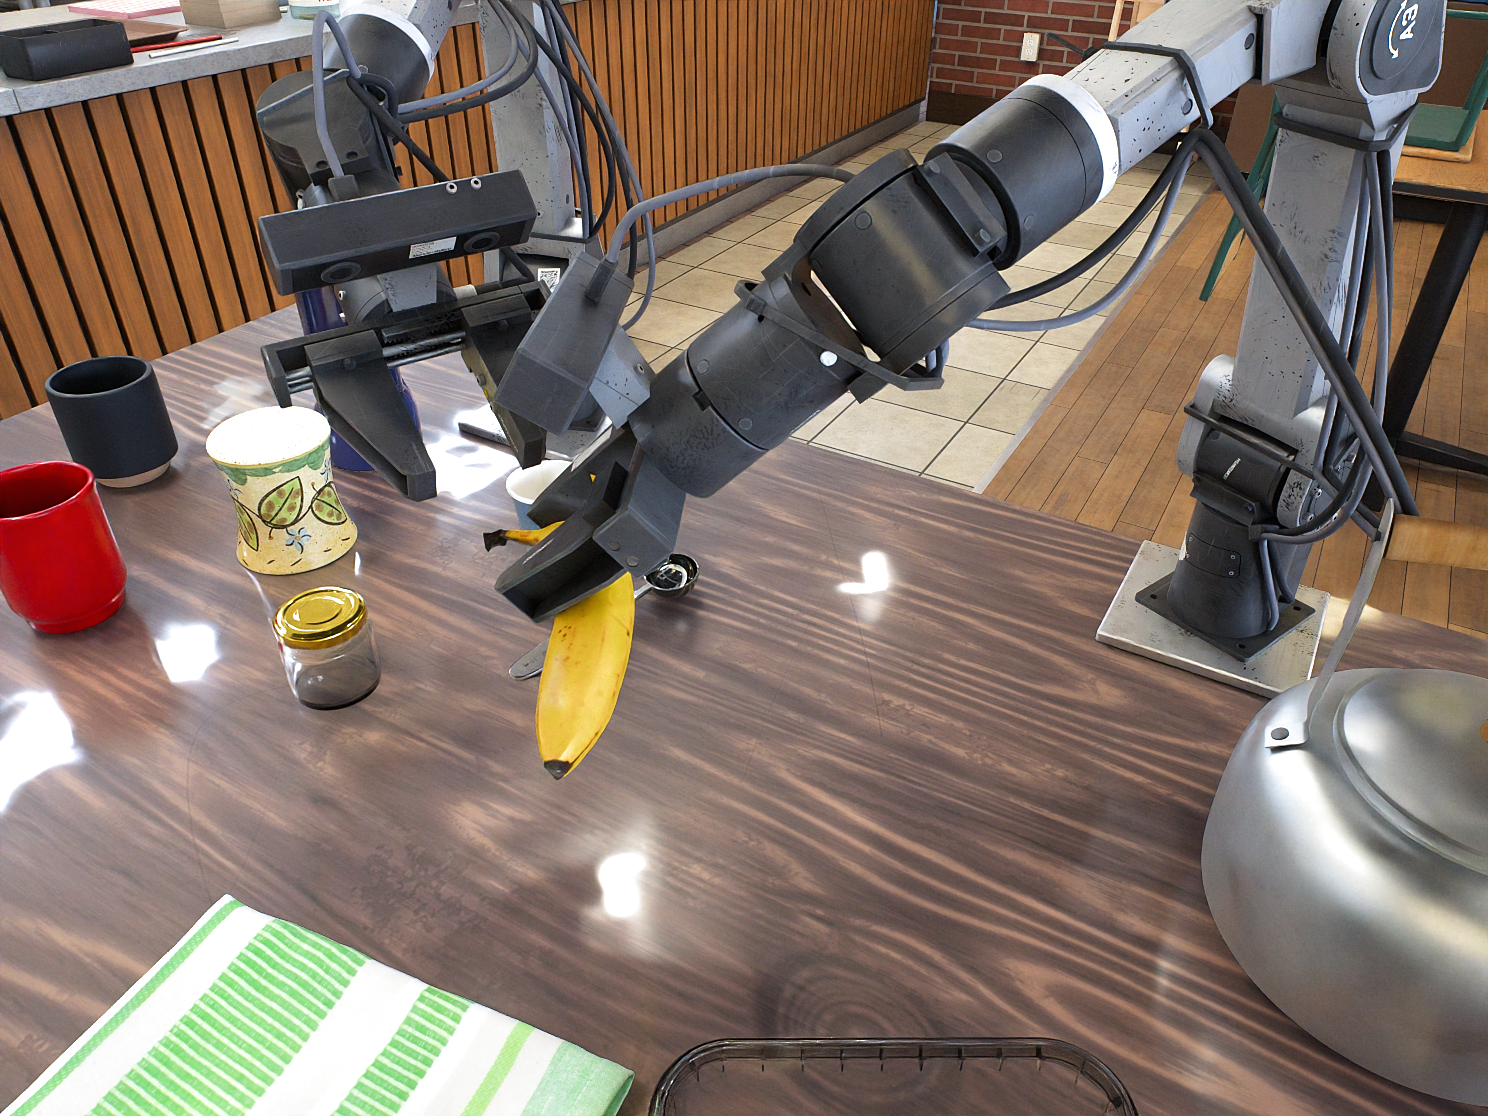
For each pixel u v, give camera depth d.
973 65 5.305
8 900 0.567
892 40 4.917
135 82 2.020
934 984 0.533
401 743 0.665
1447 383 3.052
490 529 0.862
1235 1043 0.509
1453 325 3.400
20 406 2.035
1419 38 0.481
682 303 3.481
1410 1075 0.466
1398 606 2.189
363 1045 0.492
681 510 0.453
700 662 0.731
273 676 0.715
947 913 0.567
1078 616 0.777
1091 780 0.646
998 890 0.579
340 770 0.646
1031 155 0.417
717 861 0.593
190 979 0.507
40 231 1.974
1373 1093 0.490
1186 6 0.464
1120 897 0.577
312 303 0.857
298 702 0.694
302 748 0.661
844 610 0.780
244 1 2.377
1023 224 0.424
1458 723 0.482
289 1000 0.508
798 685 0.713
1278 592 0.727
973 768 0.653
